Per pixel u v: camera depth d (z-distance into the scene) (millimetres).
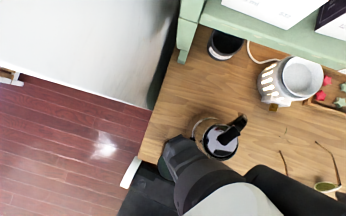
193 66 593
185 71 591
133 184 1201
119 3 186
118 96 286
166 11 446
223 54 523
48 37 110
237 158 589
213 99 592
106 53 194
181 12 218
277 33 214
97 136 1409
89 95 1418
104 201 1393
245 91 598
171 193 1231
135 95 408
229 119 592
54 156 1388
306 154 600
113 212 1393
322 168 601
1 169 1366
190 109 587
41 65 111
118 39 214
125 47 245
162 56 641
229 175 217
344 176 603
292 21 197
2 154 1370
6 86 1390
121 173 1407
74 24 129
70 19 123
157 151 577
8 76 1282
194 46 596
